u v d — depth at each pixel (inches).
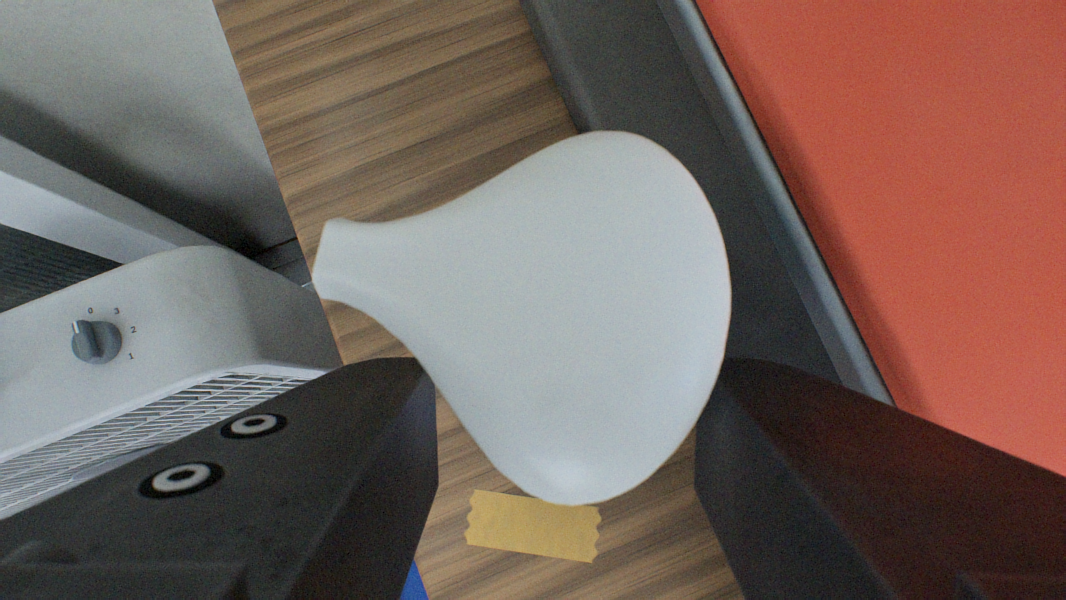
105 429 21.92
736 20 5.17
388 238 2.67
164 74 22.42
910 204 4.90
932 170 4.94
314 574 2.20
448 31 10.21
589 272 2.54
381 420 3.36
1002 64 5.07
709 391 2.65
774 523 2.96
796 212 5.31
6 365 19.66
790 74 5.08
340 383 3.97
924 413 4.70
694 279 2.59
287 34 10.22
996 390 4.67
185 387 20.14
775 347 8.19
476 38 10.18
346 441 3.10
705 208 2.72
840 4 5.17
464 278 2.58
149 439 26.63
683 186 2.70
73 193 20.76
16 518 2.46
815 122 5.01
